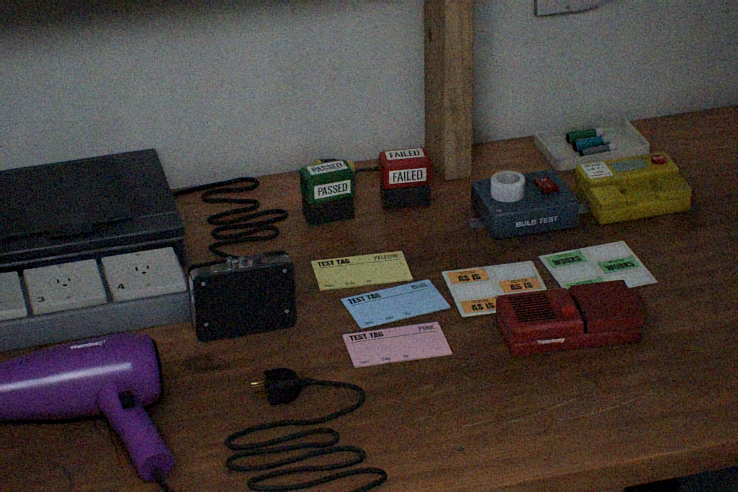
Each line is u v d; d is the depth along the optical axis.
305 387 2.155
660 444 2.055
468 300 2.293
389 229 2.438
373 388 2.151
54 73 2.416
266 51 2.478
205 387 2.159
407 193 2.466
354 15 2.485
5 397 2.056
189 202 2.505
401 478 2.015
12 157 2.458
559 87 2.619
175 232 2.331
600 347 2.209
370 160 2.590
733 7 2.629
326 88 2.527
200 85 2.477
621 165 2.482
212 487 2.008
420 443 2.065
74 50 2.408
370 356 2.199
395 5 2.494
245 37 2.461
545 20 2.562
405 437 2.074
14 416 2.070
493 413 2.107
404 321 2.262
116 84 2.446
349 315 2.275
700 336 2.224
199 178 2.543
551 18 2.563
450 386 2.151
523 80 2.599
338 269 2.357
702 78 2.672
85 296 2.228
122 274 2.267
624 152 2.565
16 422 2.110
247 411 2.119
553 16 2.562
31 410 2.066
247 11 2.444
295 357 2.205
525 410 2.111
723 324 2.243
